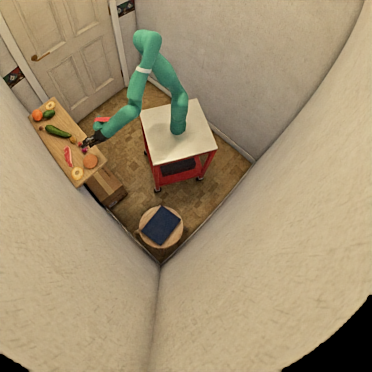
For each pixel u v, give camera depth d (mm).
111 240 814
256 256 268
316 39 832
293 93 1179
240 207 785
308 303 88
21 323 93
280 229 271
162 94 2455
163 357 155
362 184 135
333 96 493
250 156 1967
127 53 2167
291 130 1029
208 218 1710
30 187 433
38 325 109
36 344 80
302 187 315
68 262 300
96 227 775
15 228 234
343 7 583
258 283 190
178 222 1336
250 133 1778
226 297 223
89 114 2355
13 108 984
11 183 340
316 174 290
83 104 2186
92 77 2051
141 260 1009
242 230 475
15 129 708
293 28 906
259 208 499
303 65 1000
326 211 178
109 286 352
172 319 284
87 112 2314
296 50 979
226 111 1852
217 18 1264
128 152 2123
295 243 194
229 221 749
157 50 847
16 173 407
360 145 184
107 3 1571
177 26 1598
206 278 376
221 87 1702
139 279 603
